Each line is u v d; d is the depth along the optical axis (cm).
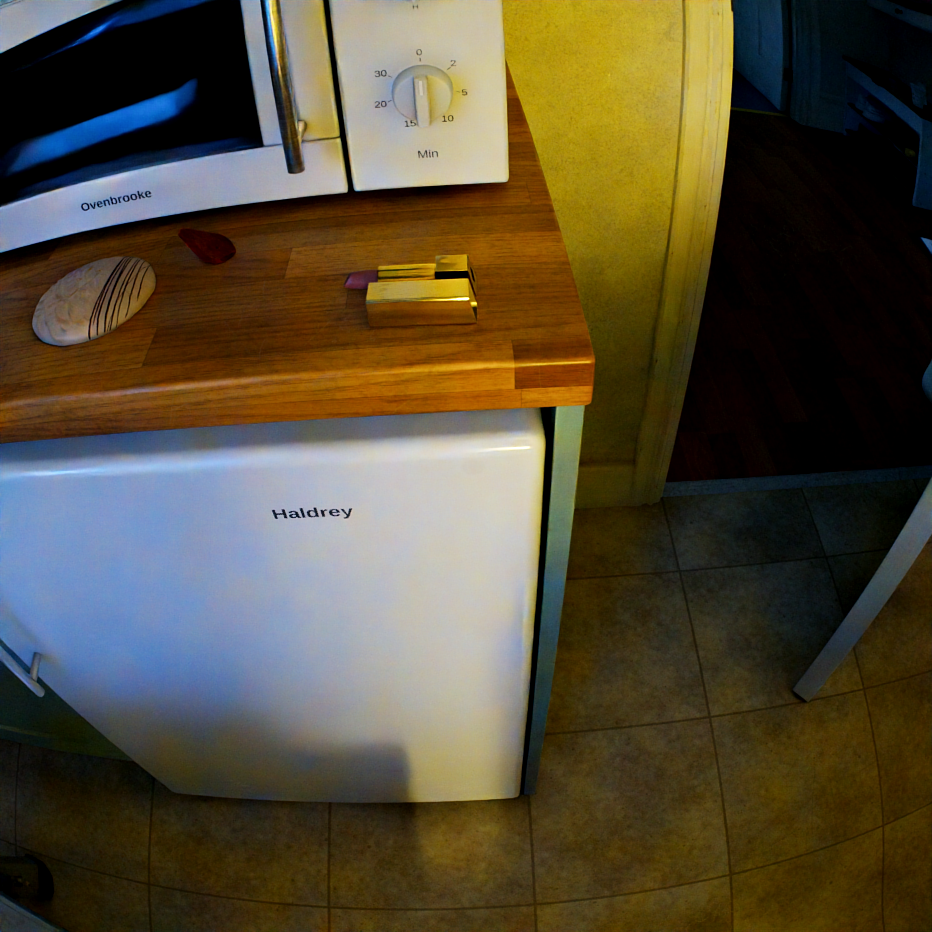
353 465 47.9
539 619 68.2
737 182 240.8
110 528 52.5
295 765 92.7
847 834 97.5
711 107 85.6
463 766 93.1
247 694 74.7
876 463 151.9
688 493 149.4
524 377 42.2
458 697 75.4
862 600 93.8
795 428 160.2
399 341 43.1
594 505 148.2
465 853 104.6
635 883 98.6
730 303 191.7
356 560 55.9
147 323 46.1
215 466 47.8
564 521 55.8
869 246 214.0
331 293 46.7
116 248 53.6
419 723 80.8
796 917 87.8
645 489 145.0
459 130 49.3
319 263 49.2
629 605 133.3
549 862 102.7
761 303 191.6
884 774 104.0
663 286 109.2
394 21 42.4
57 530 52.6
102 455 48.0
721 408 165.4
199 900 97.9
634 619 131.3
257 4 40.3
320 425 48.6
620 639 128.8
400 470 48.3
